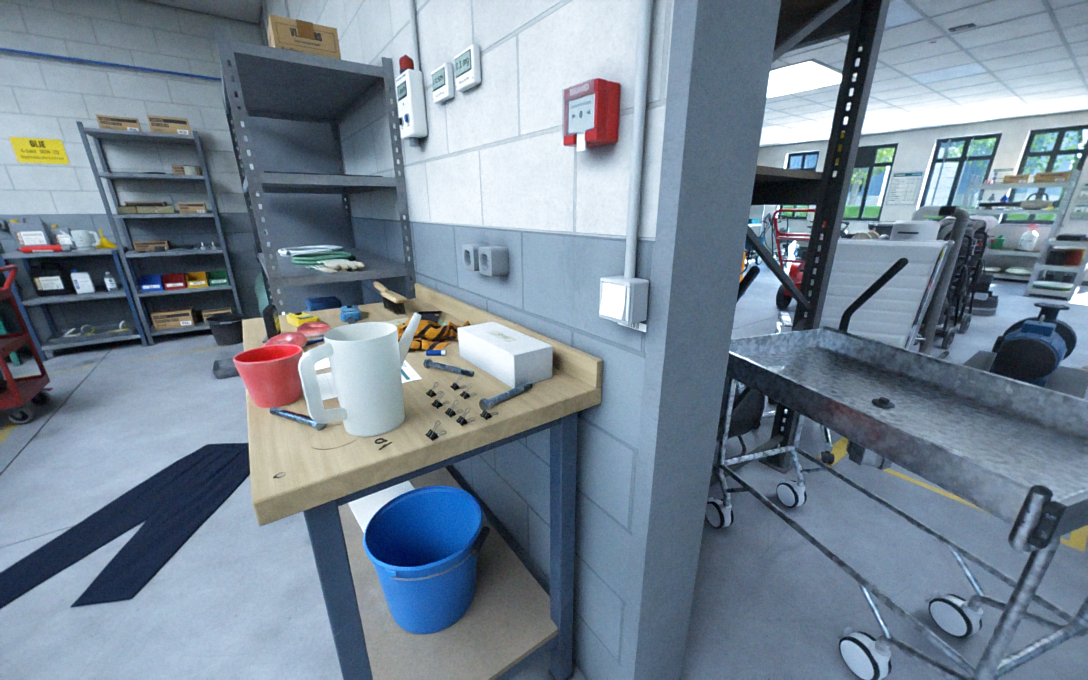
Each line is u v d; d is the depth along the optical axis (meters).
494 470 1.399
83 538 1.626
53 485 1.951
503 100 0.942
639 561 0.854
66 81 3.513
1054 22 3.399
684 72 0.570
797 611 1.337
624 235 0.721
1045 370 2.637
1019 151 7.103
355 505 1.482
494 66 0.945
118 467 2.085
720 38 0.580
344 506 1.495
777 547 1.588
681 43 0.566
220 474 2.013
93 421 2.535
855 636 1.161
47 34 3.394
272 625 1.295
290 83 1.615
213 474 2.014
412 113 1.271
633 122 0.634
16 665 1.183
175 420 2.545
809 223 9.933
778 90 5.602
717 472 1.654
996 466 0.925
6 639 1.255
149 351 3.770
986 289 4.963
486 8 0.927
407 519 1.191
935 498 1.853
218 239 4.366
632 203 0.666
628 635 0.937
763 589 1.414
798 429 1.728
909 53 4.080
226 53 1.198
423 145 1.364
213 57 3.993
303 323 1.212
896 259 1.803
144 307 4.140
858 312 1.957
